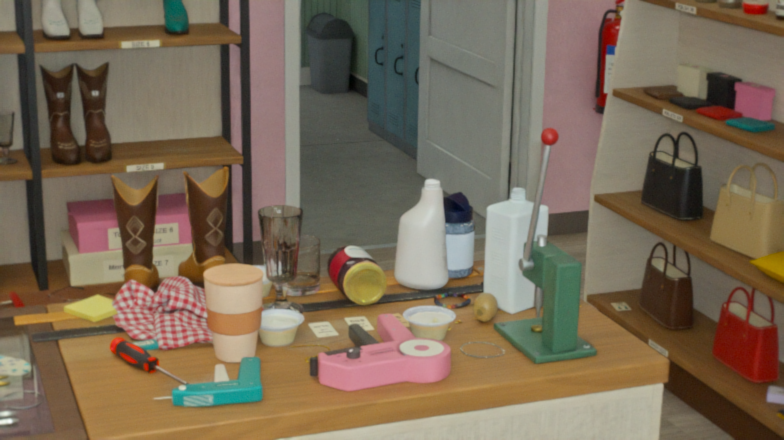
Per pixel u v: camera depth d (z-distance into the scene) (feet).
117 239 15.606
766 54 12.984
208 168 16.833
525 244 7.019
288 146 17.109
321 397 6.348
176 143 16.338
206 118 16.642
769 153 11.796
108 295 11.791
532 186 18.529
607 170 14.619
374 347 6.621
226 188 11.436
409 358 6.503
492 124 19.040
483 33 19.174
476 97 19.609
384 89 24.088
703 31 13.985
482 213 19.653
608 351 6.963
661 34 14.382
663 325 13.996
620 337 7.157
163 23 16.123
